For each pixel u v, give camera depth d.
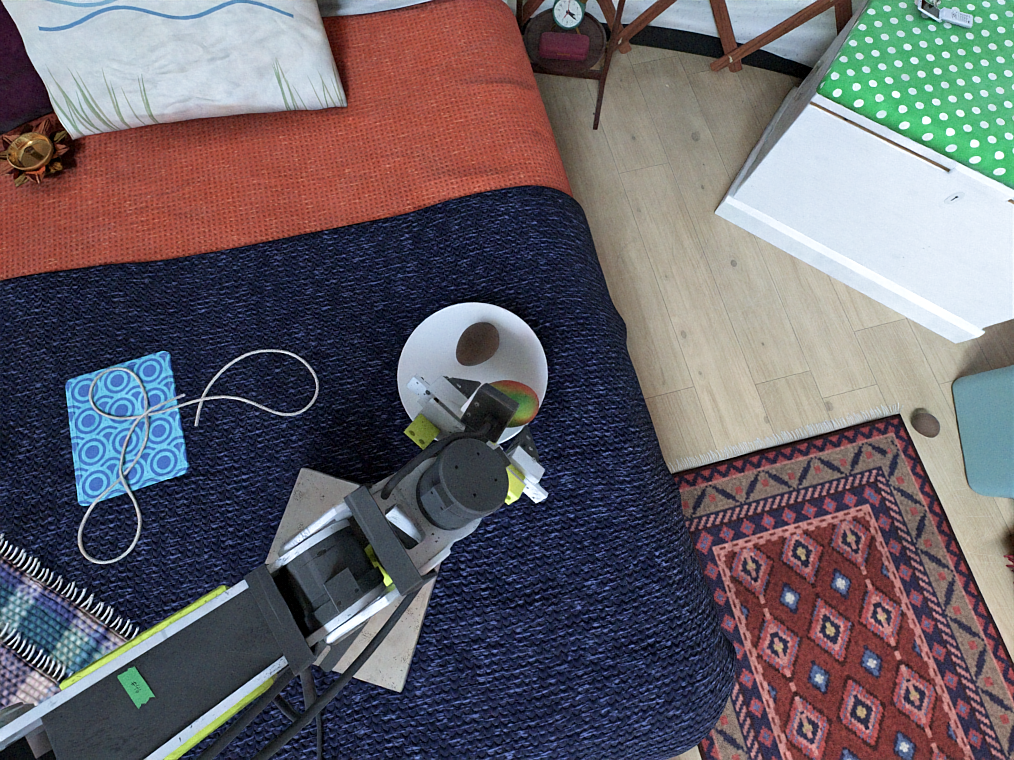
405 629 0.574
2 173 0.724
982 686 1.130
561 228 0.737
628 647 0.586
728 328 1.353
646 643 0.588
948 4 0.993
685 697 0.577
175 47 0.657
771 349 1.339
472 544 0.615
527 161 0.769
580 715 0.568
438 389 0.454
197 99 0.700
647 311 1.365
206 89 0.699
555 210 0.739
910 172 1.022
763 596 1.177
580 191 1.461
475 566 0.608
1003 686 1.127
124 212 0.739
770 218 1.350
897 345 1.343
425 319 0.648
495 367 0.670
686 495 1.233
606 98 1.545
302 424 0.652
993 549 1.210
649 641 0.589
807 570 1.192
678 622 0.602
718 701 0.601
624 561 0.611
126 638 0.582
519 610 0.596
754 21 1.428
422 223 0.723
